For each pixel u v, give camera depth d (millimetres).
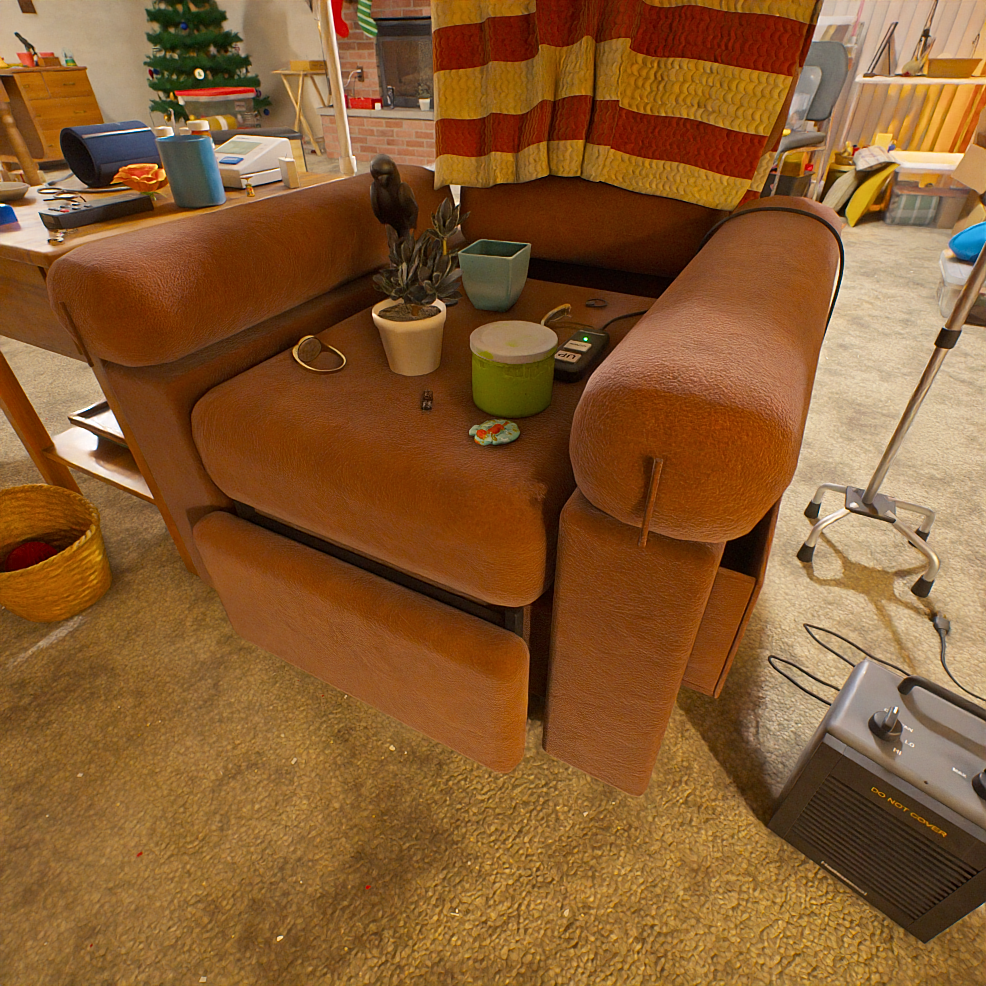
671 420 392
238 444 672
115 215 880
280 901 699
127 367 746
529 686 742
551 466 582
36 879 720
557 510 564
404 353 703
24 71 4514
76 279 644
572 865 727
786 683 931
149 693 926
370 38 4869
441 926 678
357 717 890
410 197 730
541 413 651
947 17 3493
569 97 890
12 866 732
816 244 681
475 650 605
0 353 1086
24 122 2888
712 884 710
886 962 647
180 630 1027
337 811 781
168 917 688
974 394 1686
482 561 565
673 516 420
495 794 797
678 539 477
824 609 1052
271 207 830
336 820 772
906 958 650
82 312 653
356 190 947
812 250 659
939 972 640
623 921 681
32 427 1169
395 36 4793
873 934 668
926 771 586
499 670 595
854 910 686
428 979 639
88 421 1177
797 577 1115
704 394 391
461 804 786
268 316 832
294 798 796
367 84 5099
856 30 3409
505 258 823
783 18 768
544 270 1197
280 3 5501
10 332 929
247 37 5855
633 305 918
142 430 798
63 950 663
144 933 675
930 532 1214
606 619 556
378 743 857
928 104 3734
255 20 5714
